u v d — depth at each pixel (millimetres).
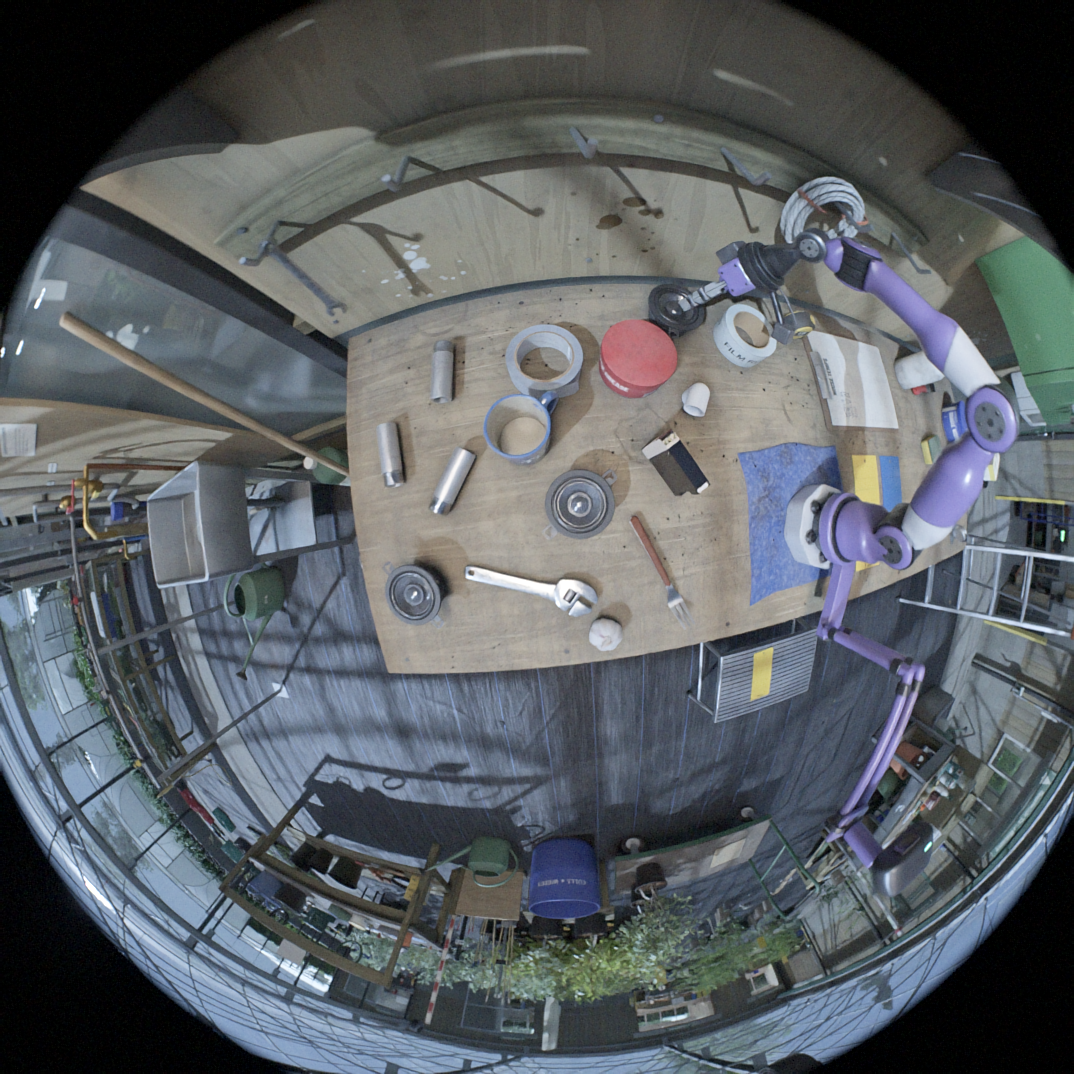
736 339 381
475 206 230
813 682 1389
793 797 1515
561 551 477
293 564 1395
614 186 209
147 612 1563
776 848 1621
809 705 1409
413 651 504
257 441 744
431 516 476
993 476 227
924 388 381
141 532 806
